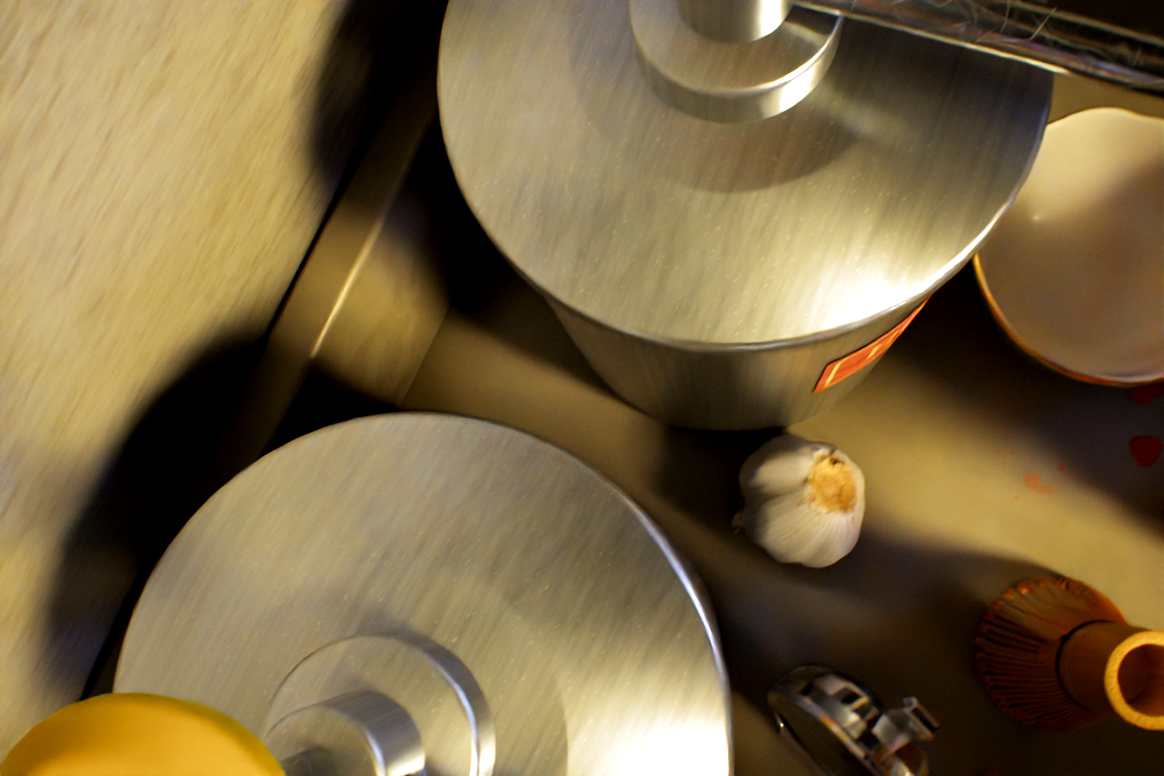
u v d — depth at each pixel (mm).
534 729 216
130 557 335
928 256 227
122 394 294
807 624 400
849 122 228
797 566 404
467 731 203
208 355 327
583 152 239
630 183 235
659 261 234
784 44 216
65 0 215
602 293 238
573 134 240
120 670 243
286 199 331
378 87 354
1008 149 228
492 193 246
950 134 227
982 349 406
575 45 242
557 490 231
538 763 215
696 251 232
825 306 229
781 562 405
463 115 251
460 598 224
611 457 424
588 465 234
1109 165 387
